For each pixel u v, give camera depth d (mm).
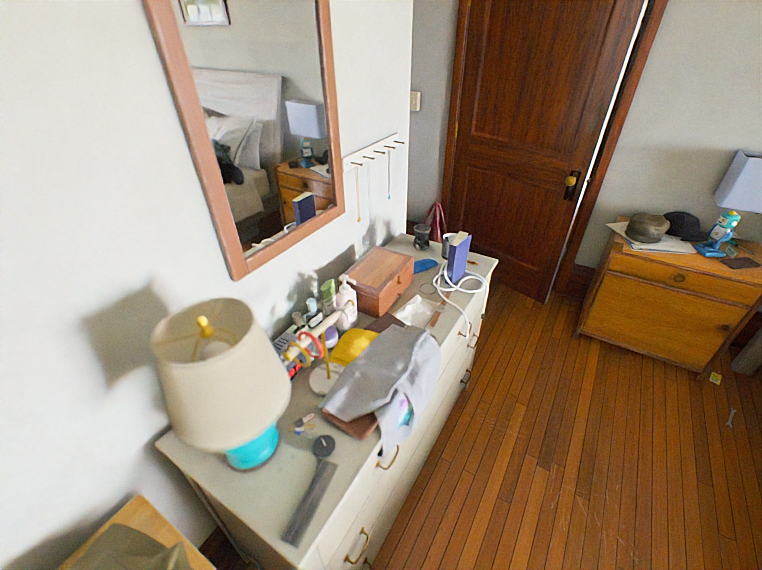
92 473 809
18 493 694
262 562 1158
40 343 651
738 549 1409
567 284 2644
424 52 2372
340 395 962
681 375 2087
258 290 1082
